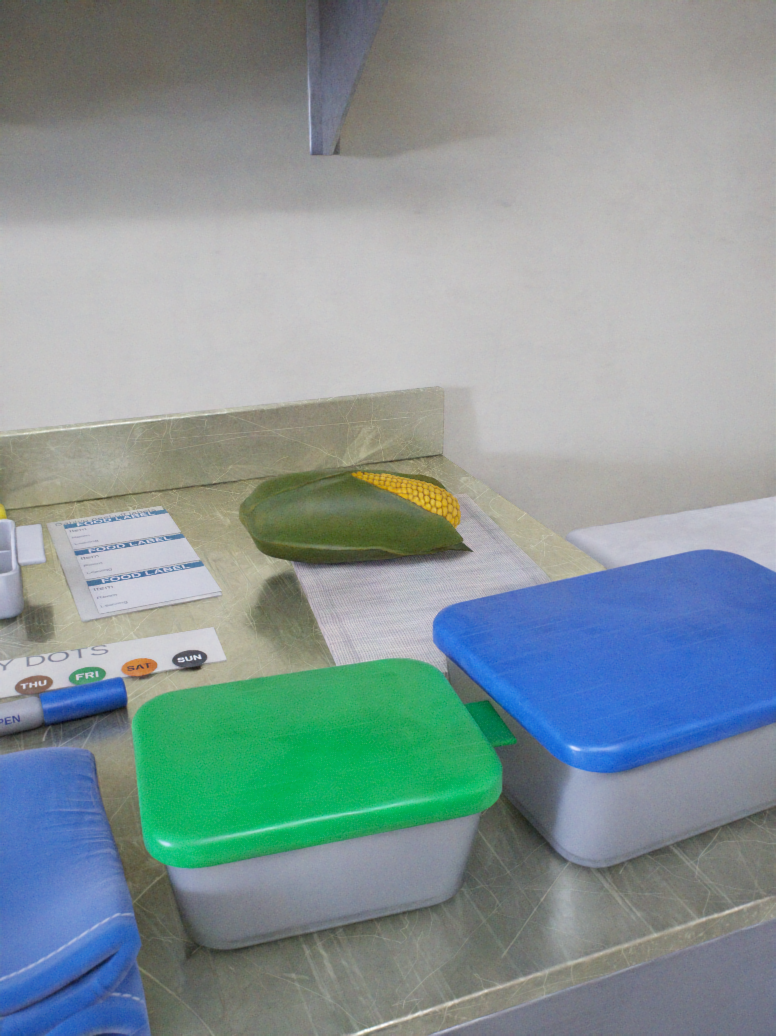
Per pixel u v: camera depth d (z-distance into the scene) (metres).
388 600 0.602
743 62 0.865
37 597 0.618
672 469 0.992
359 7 0.652
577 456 0.945
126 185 0.720
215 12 0.702
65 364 0.747
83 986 0.311
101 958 0.310
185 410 0.793
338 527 0.620
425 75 0.770
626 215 0.875
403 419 0.852
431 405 0.857
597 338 0.908
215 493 0.790
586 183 0.851
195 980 0.341
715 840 0.405
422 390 0.851
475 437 0.897
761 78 0.877
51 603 0.610
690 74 0.851
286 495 0.621
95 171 0.709
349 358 0.828
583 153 0.840
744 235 0.927
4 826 0.384
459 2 0.760
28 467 0.752
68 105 0.689
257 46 0.719
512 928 0.361
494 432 0.903
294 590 0.625
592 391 0.926
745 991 0.390
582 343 0.904
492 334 0.868
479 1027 0.341
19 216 0.702
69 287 0.730
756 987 0.392
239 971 0.344
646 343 0.929
